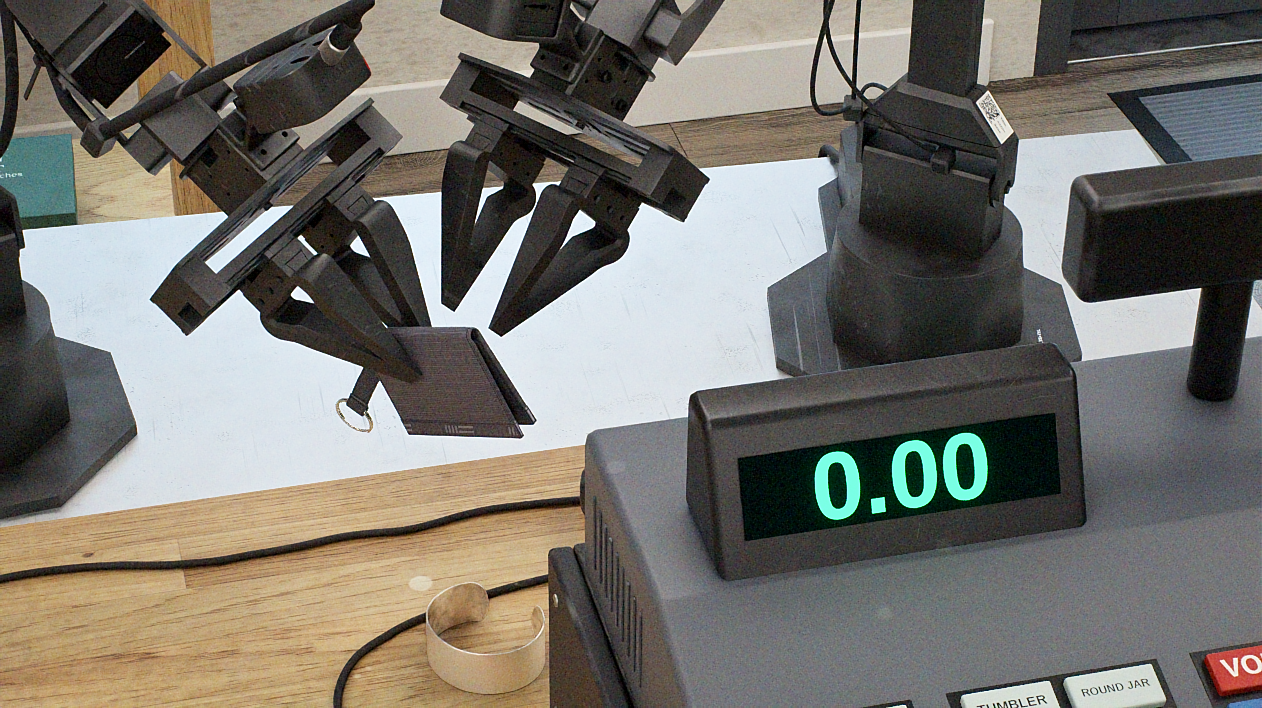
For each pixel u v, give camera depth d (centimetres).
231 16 339.9
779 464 108.5
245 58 120.4
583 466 146.1
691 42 131.8
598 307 185.9
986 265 175.5
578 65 128.4
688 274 189.5
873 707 105.3
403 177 350.8
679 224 195.0
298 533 141.1
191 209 267.3
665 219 195.5
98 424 172.5
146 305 185.5
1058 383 110.9
